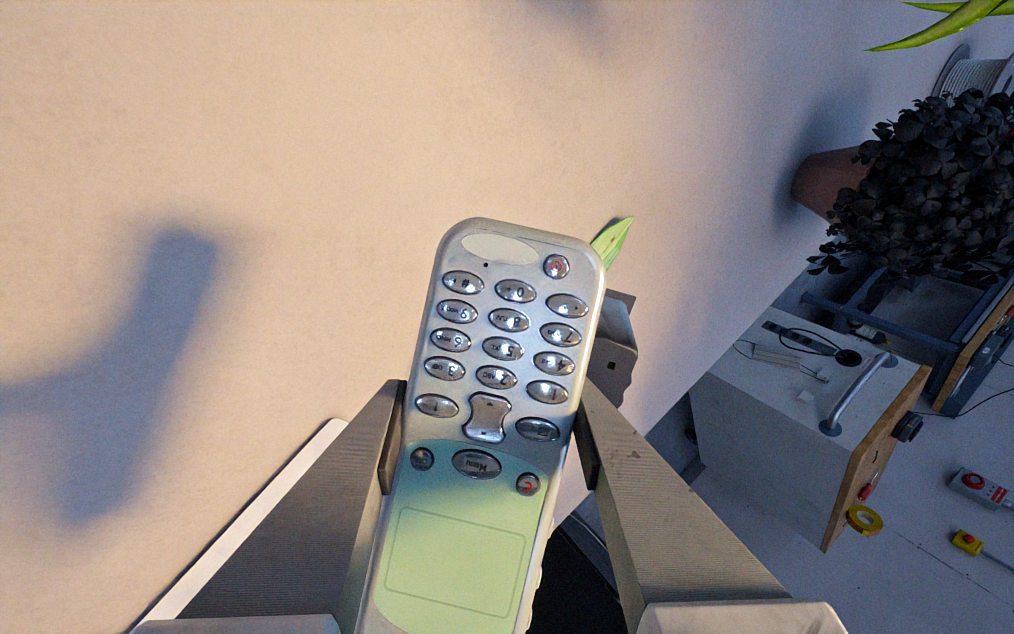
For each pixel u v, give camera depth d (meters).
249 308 0.212
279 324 0.223
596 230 0.328
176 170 0.175
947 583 2.300
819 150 0.478
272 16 0.172
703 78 0.327
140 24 0.153
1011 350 2.901
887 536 2.513
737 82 0.351
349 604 0.078
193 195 0.181
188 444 0.221
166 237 0.182
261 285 0.210
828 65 0.418
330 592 0.074
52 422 0.186
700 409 2.327
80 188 0.161
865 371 1.665
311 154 0.200
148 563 0.235
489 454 0.116
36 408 0.180
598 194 0.314
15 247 0.158
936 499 2.541
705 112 0.344
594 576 1.257
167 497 0.226
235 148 0.183
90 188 0.163
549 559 1.324
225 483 0.242
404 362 0.277
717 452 2.533
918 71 0.540
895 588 2.360
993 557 2.276
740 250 0.468
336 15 0.184
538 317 0.114
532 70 0.245
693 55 0.311
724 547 0.082
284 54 0.179
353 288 0.238
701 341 0.504
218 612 0.071
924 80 0.562
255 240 0.201
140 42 0.155
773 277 0.545
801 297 3.097
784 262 0.546
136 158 0.167
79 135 0.156
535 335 0.115
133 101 0.160
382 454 0.103
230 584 0.075
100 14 0.147
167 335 0.197
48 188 0.157
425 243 0.251
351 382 0.261
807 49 0.387
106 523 0.215
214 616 0.071
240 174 0.188
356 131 0.207
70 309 0.174
